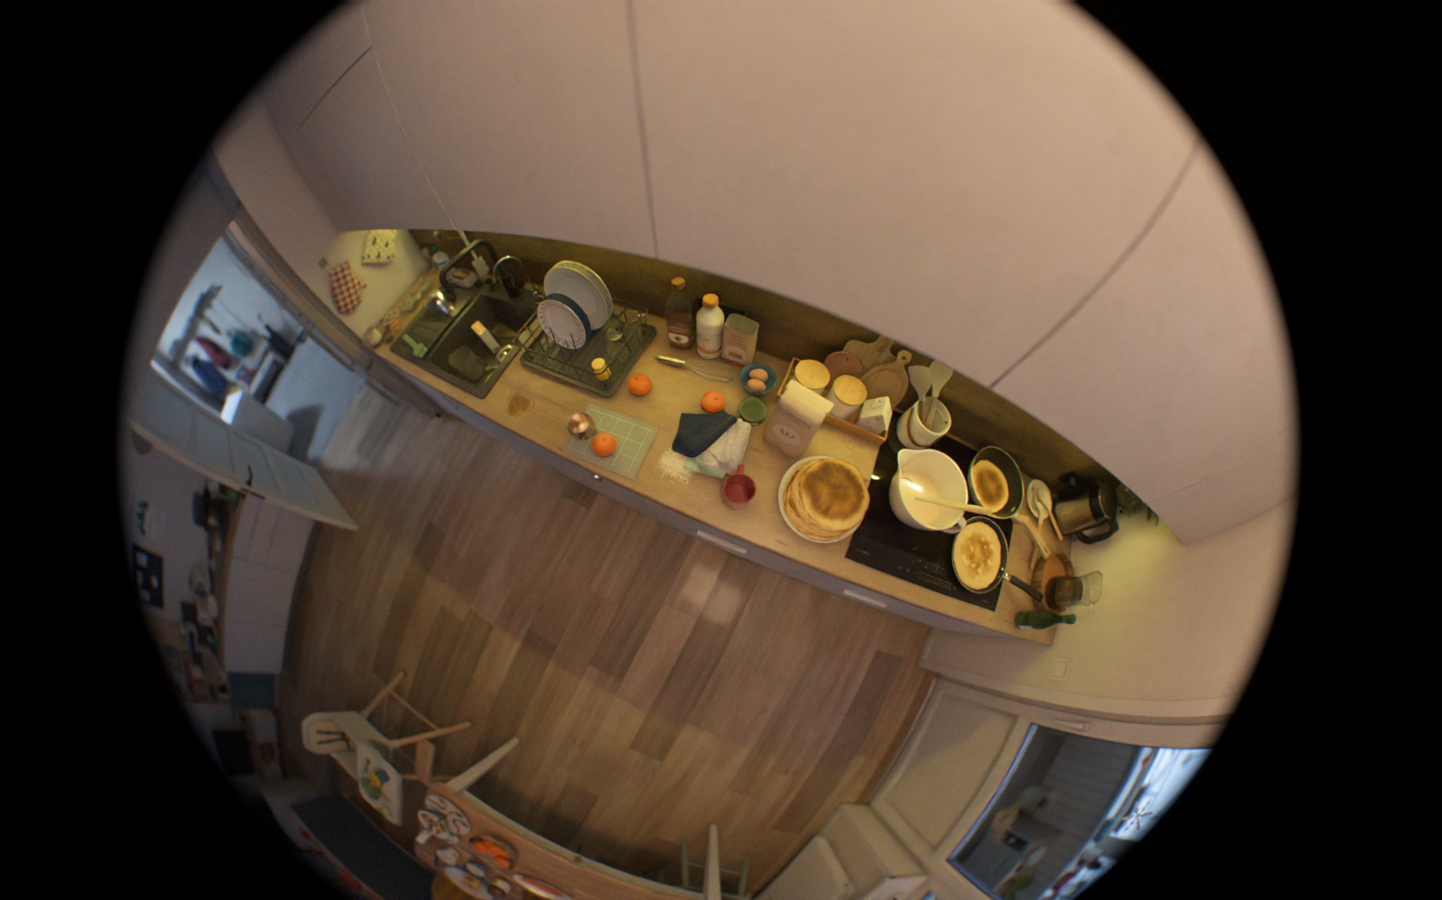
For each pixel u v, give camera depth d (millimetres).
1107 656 478
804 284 486
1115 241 159
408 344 1200
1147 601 417
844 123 243
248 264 664
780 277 493
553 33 183
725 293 968
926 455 887
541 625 1614
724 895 673
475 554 1738
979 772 765
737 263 502
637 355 1137
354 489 1847
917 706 1425
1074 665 597
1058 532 868
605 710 1456
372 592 1588
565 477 1919
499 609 1632
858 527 935
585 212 501
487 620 1603
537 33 180
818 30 148
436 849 462
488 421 1319
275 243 496
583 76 254
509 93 280
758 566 1754
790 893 702
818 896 580
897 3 83
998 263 294
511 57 215
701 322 975
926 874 451
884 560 899
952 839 543
